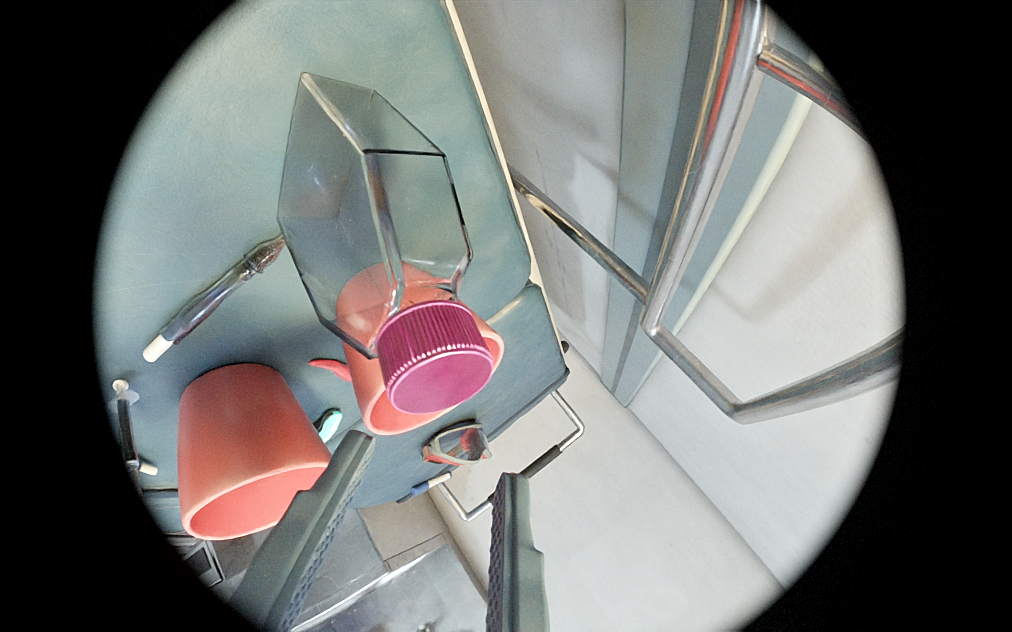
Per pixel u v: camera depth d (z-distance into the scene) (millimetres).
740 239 323
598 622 1208
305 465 204
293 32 129
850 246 221
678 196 193
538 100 464
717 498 1146
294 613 78
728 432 673
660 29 218
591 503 1391
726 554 1192
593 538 1338
